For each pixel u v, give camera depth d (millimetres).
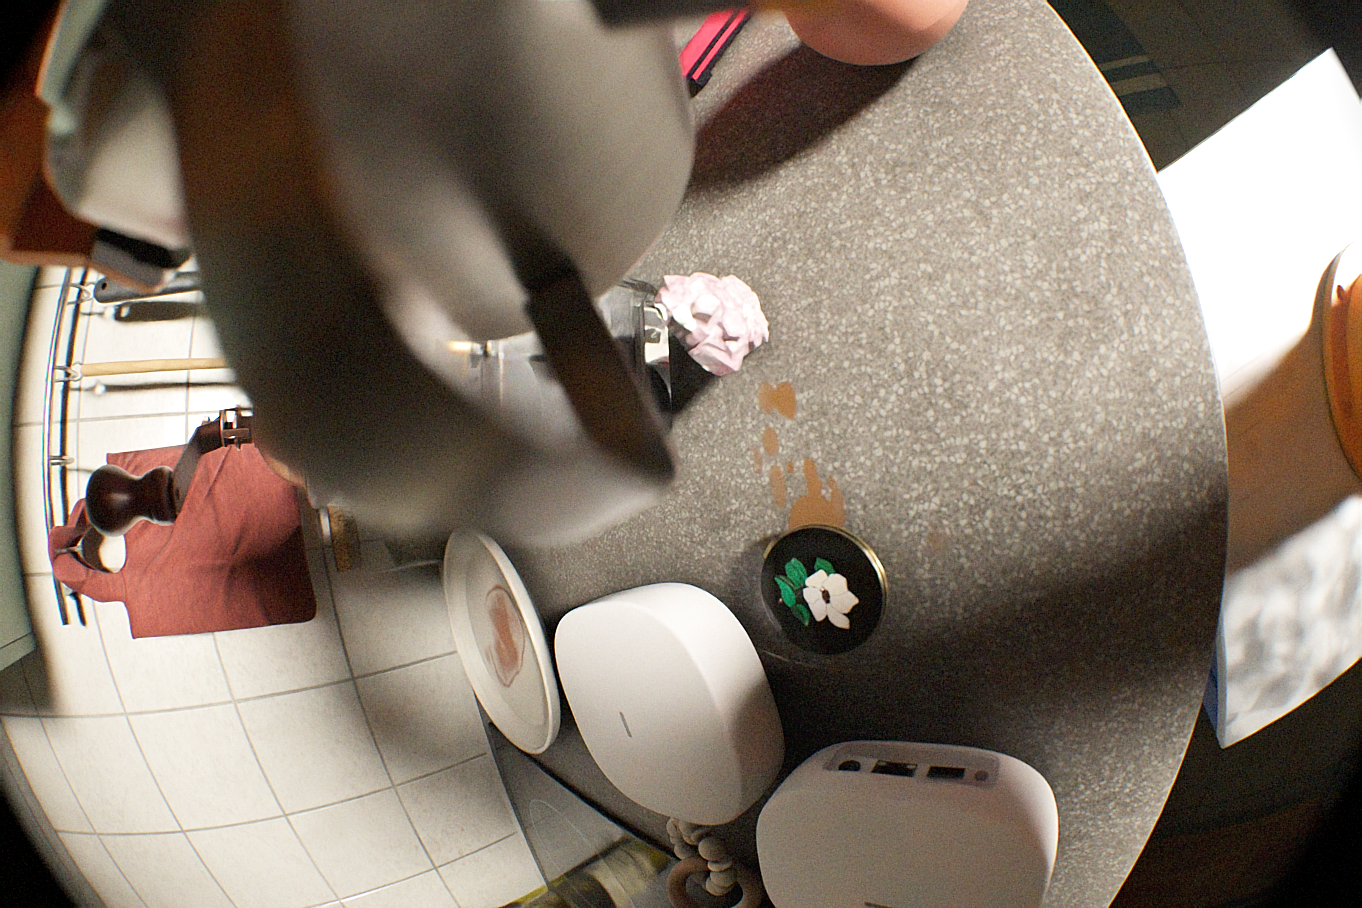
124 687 149
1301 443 58
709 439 189
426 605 443
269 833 215
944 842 81
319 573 359
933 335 124
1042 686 97
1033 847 62
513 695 349
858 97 129
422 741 395
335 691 339
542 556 294
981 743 109
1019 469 107
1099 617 87
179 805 144
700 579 196
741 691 153
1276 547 67
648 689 164
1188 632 63
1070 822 77
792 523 163
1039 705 97
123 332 202
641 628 168
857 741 136
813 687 157
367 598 394
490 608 358
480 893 366
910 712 129
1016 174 97
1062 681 92
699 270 188
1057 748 89
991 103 96
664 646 159
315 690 323
